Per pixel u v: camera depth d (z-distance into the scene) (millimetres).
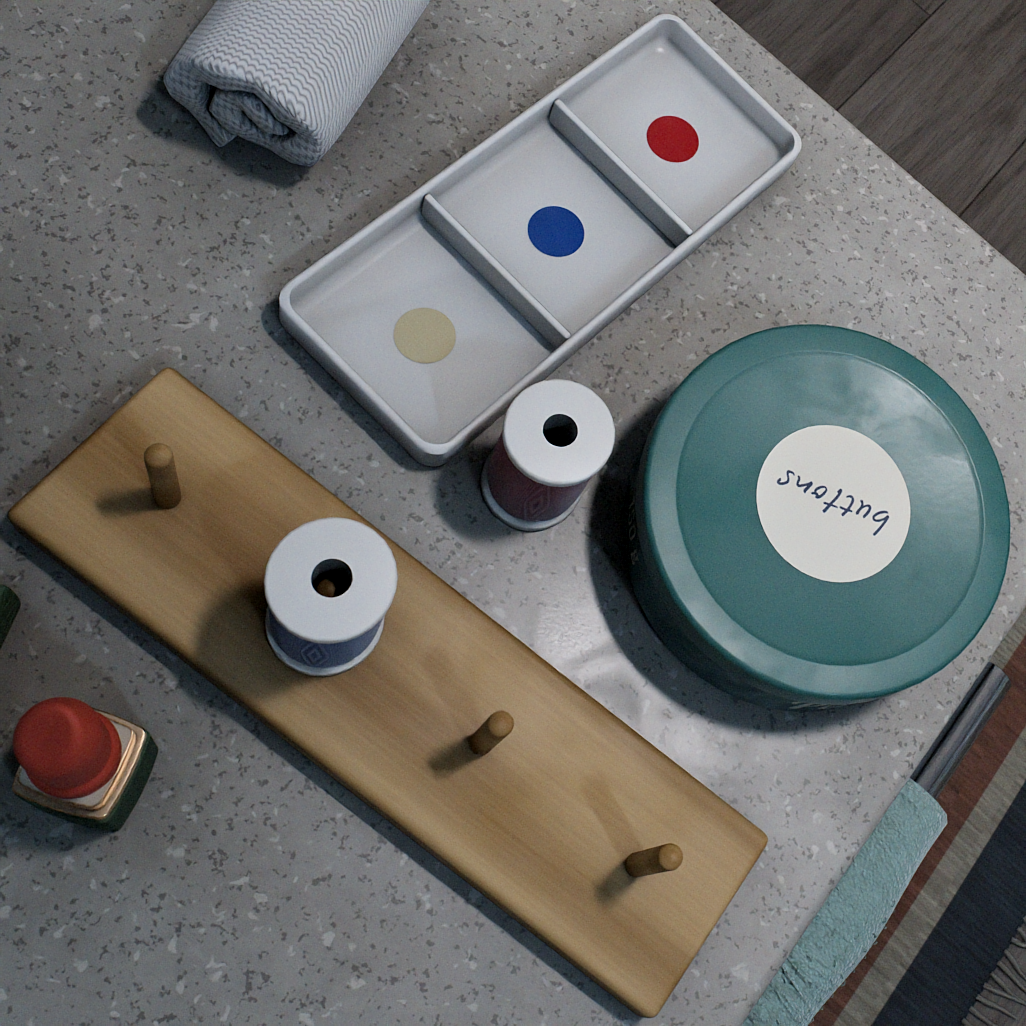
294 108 451
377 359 479
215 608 422
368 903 420
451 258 501
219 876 410
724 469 460
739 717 476
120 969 394
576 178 529
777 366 480
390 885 424
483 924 428
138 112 488
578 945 419
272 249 485
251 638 422
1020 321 572
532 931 424
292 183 496
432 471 474
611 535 485
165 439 435
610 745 443
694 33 551
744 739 473
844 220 563
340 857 422
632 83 552
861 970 1344
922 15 1813
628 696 467
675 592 439
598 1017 428
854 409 483
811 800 473
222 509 433
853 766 482
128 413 434
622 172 521
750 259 543
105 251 467
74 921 395
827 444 475
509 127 510
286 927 411
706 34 575
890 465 479
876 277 558
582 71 529
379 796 417
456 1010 417
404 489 469
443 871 430
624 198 532
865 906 598
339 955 413
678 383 514
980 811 1440
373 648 428
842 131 579
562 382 439
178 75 460
